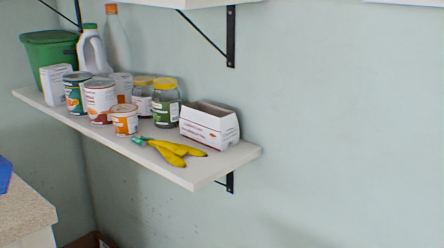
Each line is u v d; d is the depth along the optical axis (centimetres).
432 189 64.0
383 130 66.6
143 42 106.1
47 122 142.5
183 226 121.6
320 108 73.8
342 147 73.1
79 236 167.5
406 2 57.3
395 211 69.8
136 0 66.9
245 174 94.2
